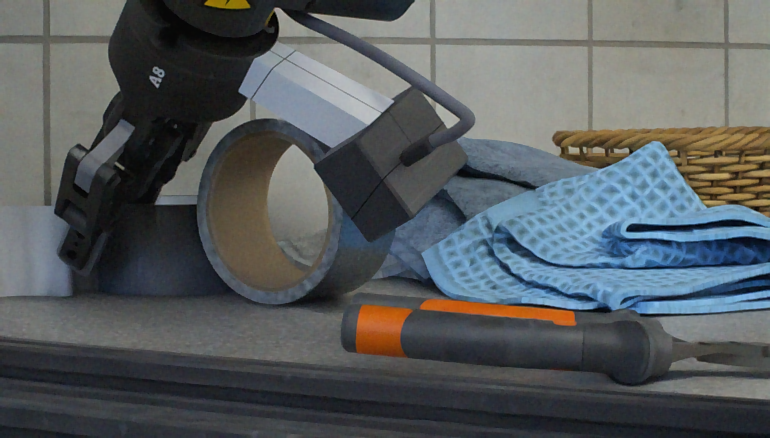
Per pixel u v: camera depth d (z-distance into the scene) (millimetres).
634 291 967
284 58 970
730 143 1244
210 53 948
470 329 738
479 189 1160
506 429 608
